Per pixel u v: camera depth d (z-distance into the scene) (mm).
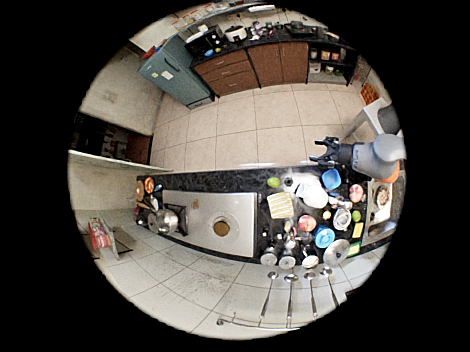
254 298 339
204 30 836
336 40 497
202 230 688
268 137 1567
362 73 886
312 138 1361
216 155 1803
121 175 1738
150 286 309
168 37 882
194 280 452
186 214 742
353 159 278
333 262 408
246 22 816
